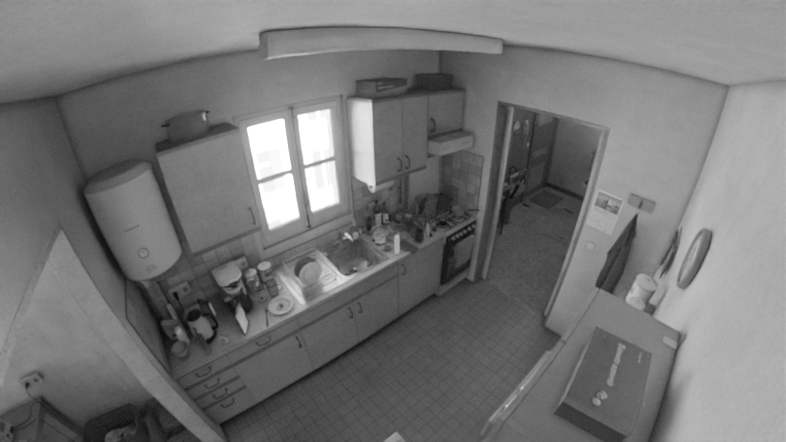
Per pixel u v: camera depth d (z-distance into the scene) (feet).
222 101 5.785
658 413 1.601
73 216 3.431
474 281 12.050
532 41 4.363
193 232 5.535
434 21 2.559
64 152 3.609
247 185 5.970
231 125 5.667
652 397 1.694
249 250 7.682
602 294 2.666
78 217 3.628
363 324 9.095
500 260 13.260
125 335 4.011
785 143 1.192
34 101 2.710
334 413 7.668
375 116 7.380
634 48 2.386
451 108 9.047
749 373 0.824
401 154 8.492
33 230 2.185
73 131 3.961
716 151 3.721
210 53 4.254
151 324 5.656
